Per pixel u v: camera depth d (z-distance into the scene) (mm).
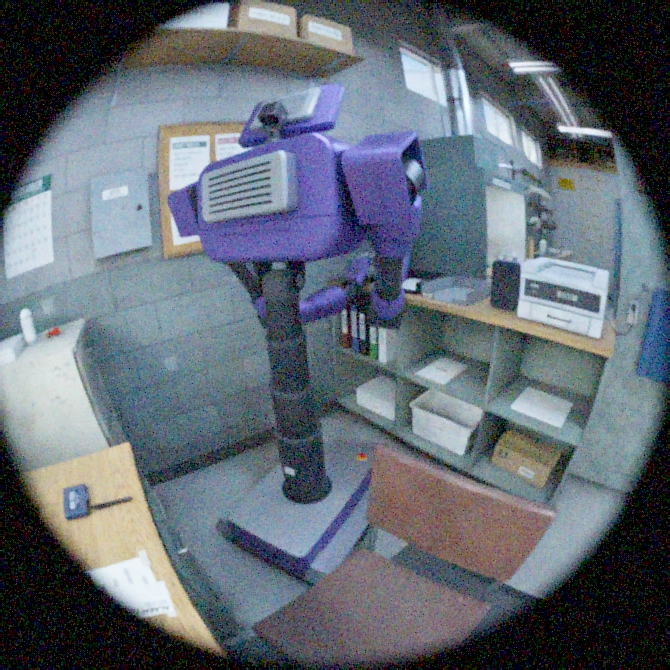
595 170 3947
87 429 801
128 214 1094
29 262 862
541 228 3602
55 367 703
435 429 1636
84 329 1015
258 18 875
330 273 1954
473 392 1409
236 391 1729
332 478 1263
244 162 703
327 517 1054
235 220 833
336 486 1215
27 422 628
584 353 1164
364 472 1284
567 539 864
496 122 3191
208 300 1519
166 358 1436
